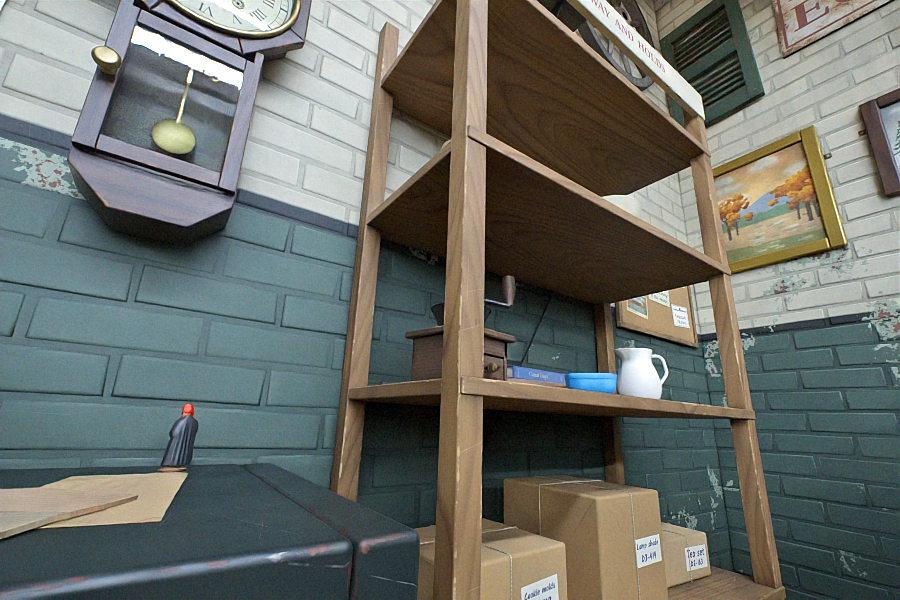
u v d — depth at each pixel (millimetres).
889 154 1390
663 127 1065
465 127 594
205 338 695
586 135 1106
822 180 1528
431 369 703
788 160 1644
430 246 965
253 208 788
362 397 716
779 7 1781
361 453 811
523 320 1162
